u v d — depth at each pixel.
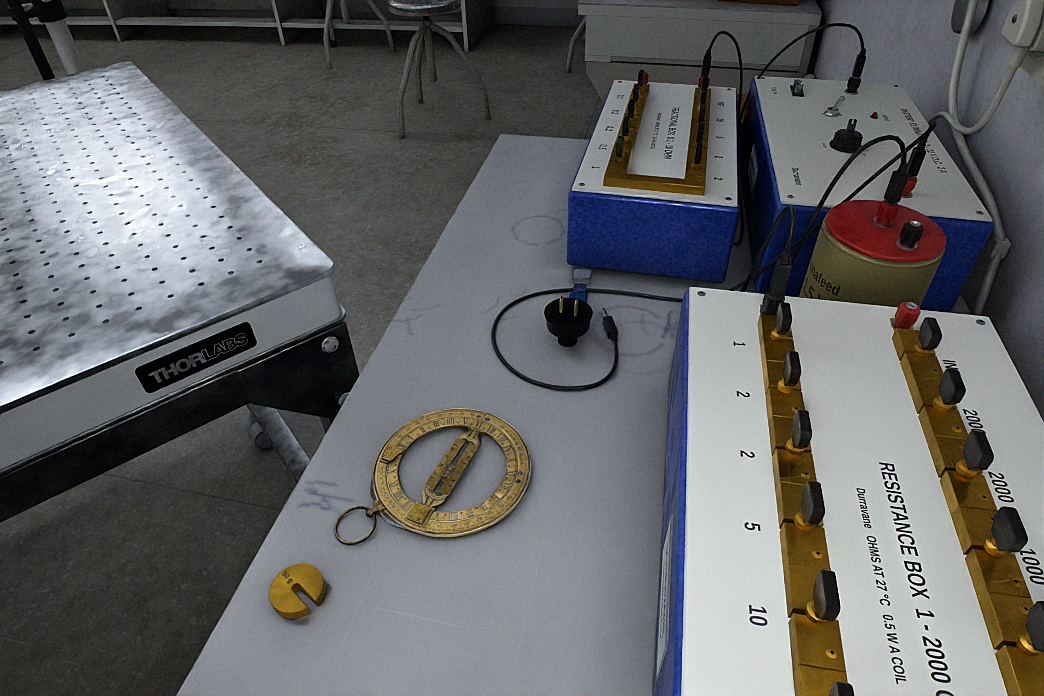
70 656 1.076
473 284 0.621
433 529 0.412
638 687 0.342
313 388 0.597
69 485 0.495
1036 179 0.515
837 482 0.319
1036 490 0.311
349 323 1.742
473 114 2.813
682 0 1.403
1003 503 0.307
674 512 0.335
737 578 0.283
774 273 0.400
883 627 0.264
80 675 1.052
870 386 0.369
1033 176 0.520
